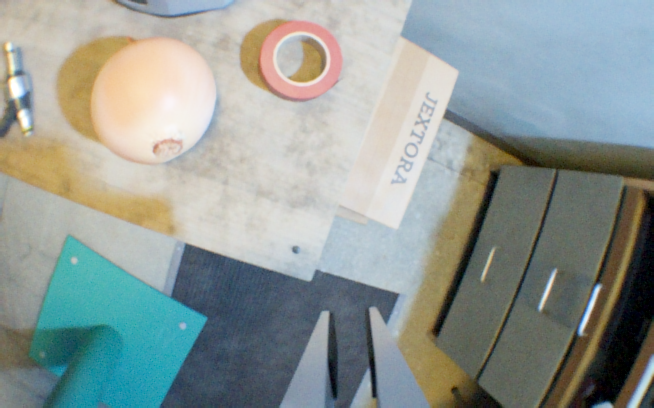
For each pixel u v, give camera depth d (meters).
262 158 0.270
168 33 0.239
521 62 0.562
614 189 0.663
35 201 0.872
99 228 0.933
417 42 0.669
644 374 0.462
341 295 1.118
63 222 0.903
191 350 1.041
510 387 0.775
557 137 0.816
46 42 0.215
